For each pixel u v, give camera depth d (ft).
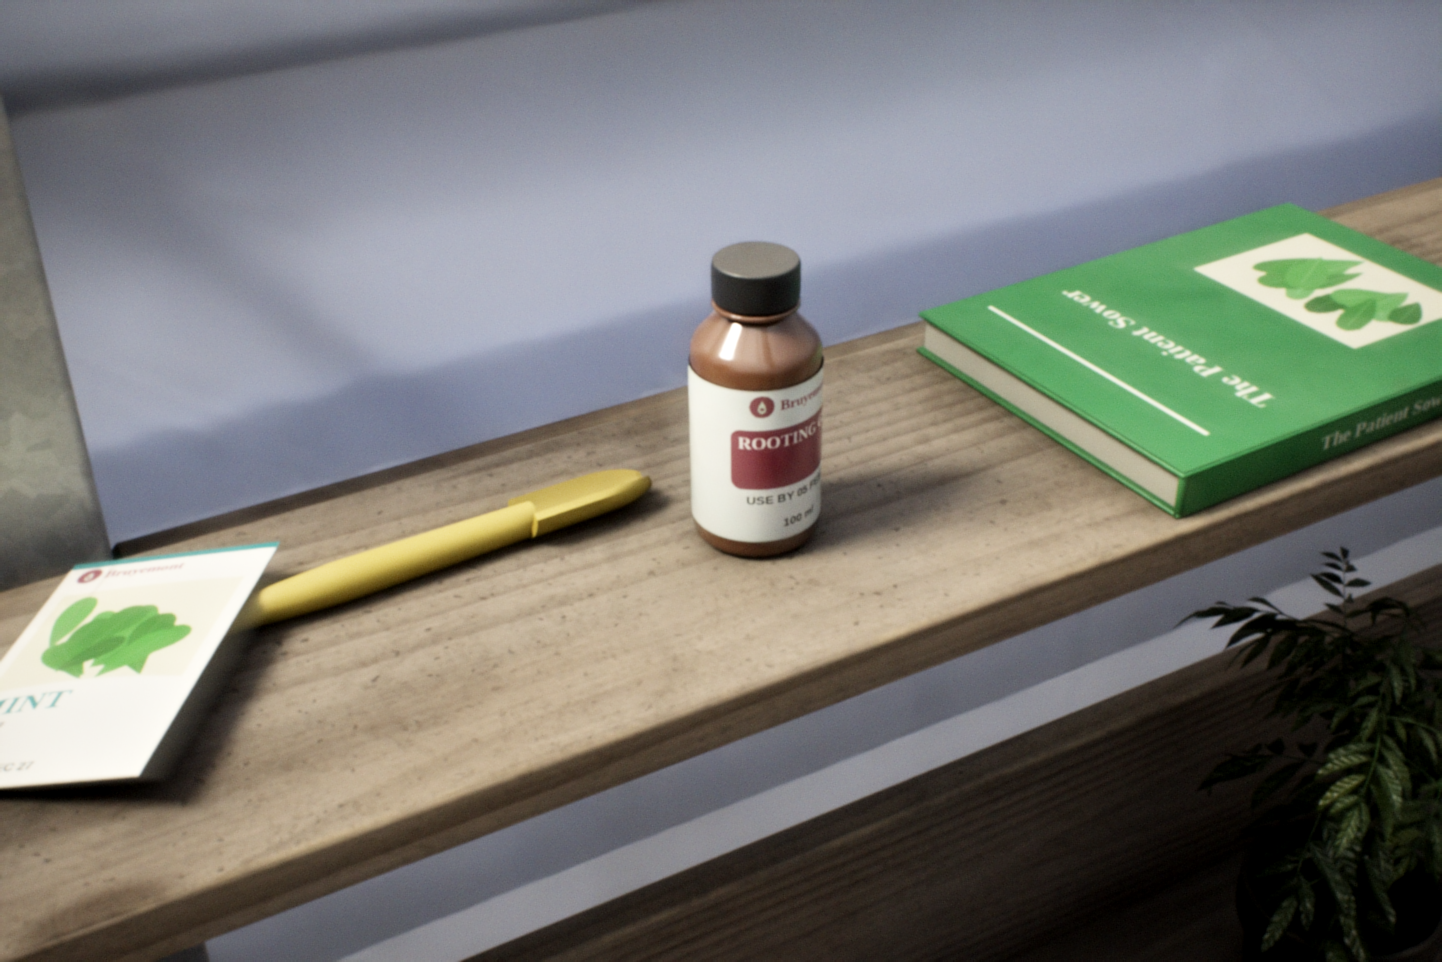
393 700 1.711
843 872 2.489
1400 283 2.346
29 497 1.912
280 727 1.678
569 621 1.819
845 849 2.466
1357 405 2.065
